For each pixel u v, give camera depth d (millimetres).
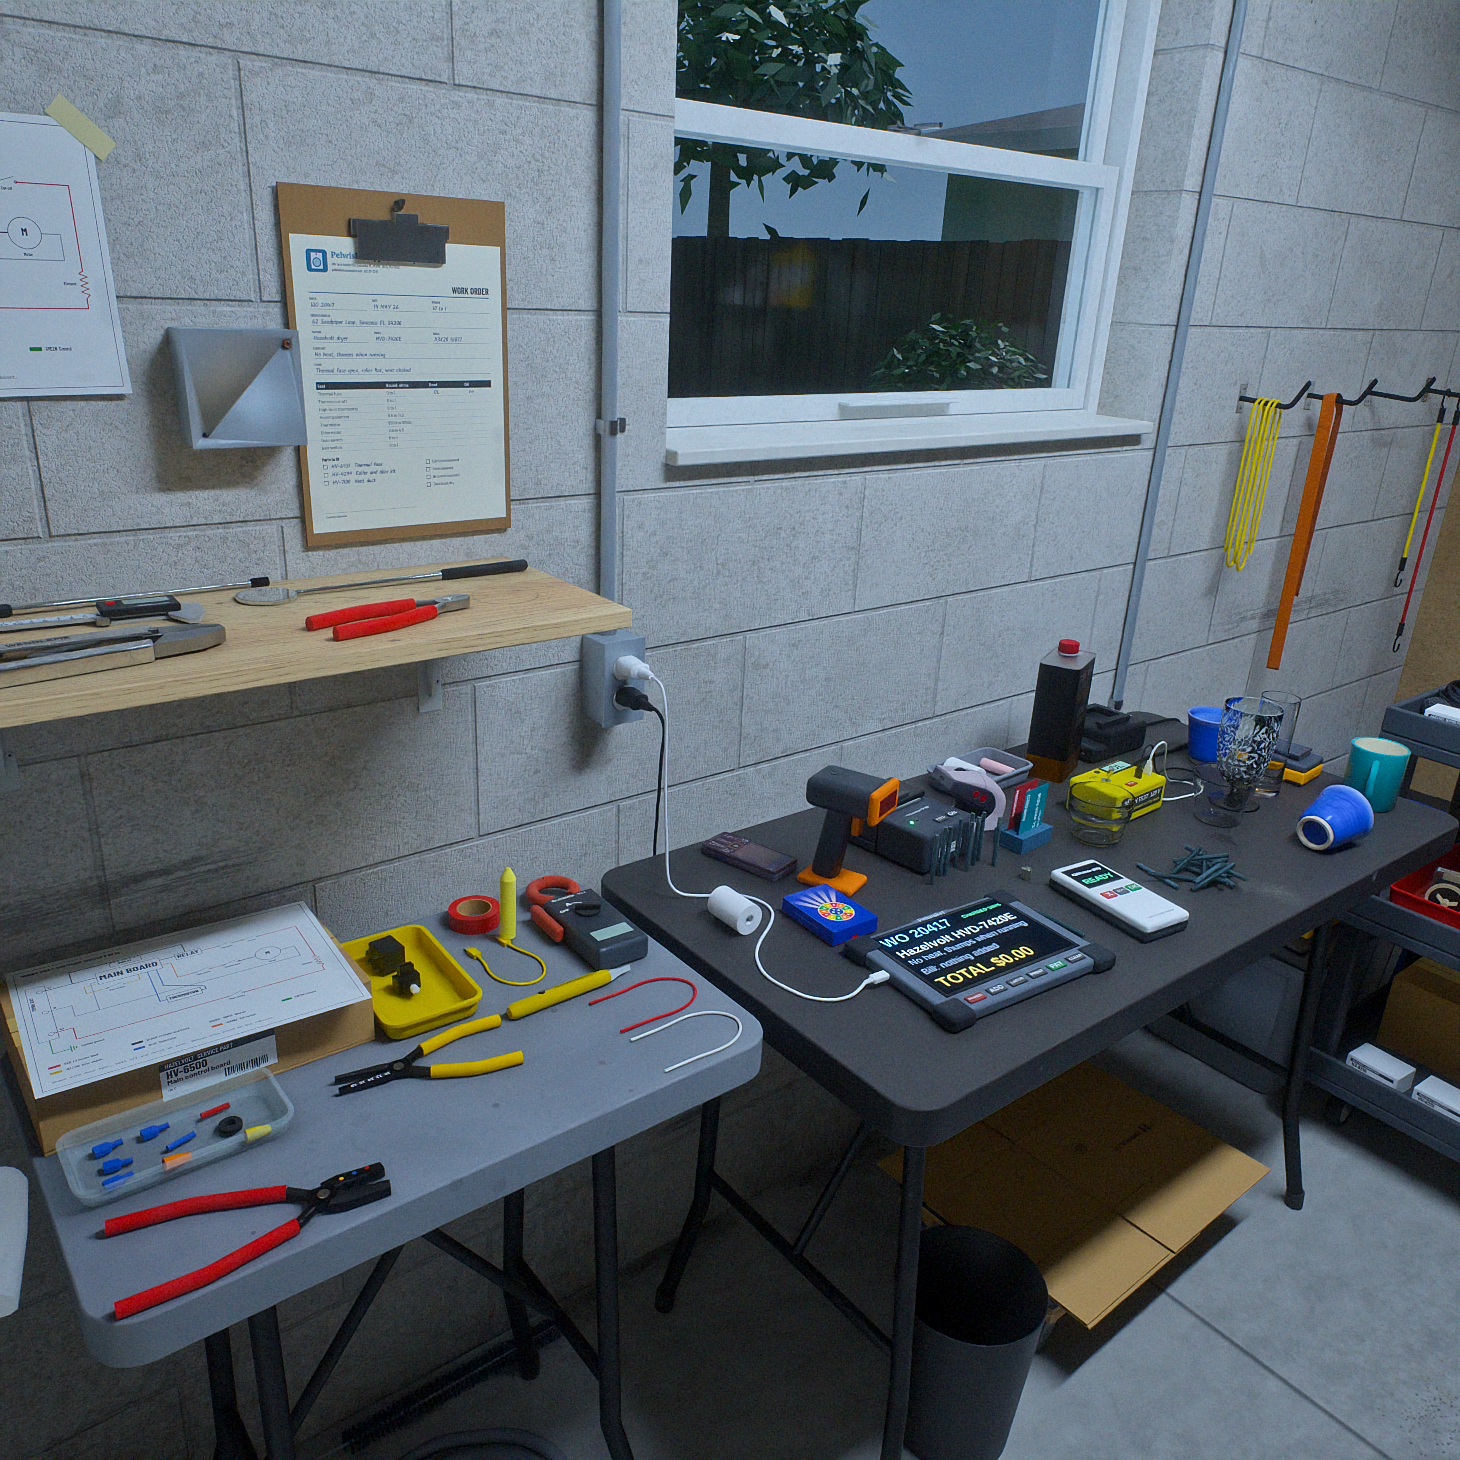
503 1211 1671
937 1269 1668
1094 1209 1856
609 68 1228
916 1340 1518
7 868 1125
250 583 1163
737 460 1486
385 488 1231
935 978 1302
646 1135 1810
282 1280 931
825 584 1680
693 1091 1167
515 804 1466
